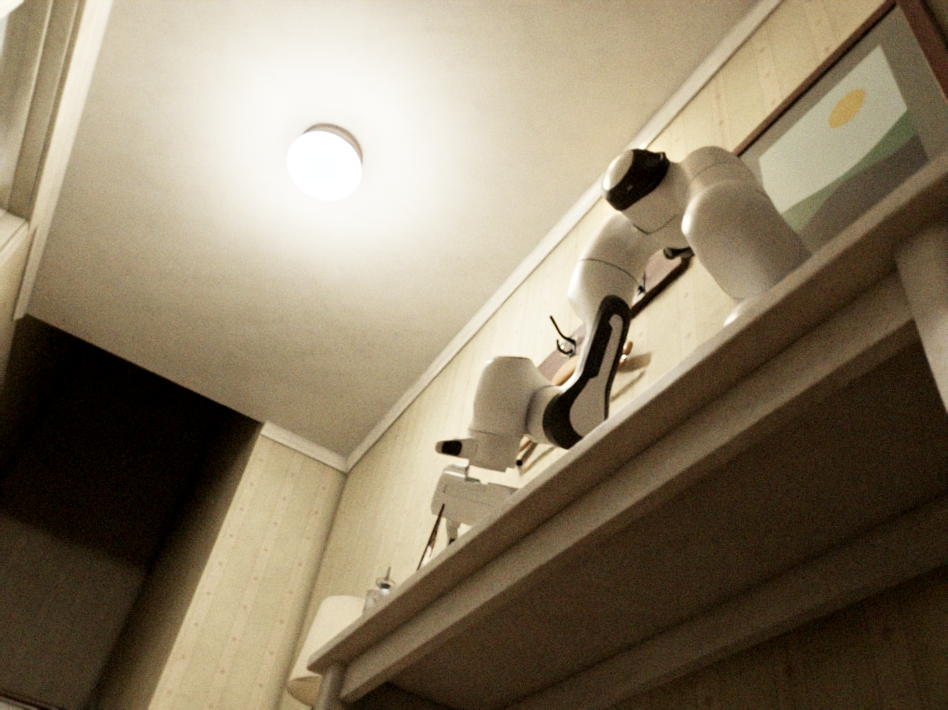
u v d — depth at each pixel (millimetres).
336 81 2119
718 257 1013
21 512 4486
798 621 886
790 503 832
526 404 1319
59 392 4965
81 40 1991
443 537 2068
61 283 2790
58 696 4112
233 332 2847
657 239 1365
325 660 1260
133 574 4619
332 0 1970
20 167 2255
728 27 1889
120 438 5011
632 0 1875
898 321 588
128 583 4579
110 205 2516
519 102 2091
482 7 1933
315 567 2979
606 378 1287
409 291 2600
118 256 2664
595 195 2212
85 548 4559
